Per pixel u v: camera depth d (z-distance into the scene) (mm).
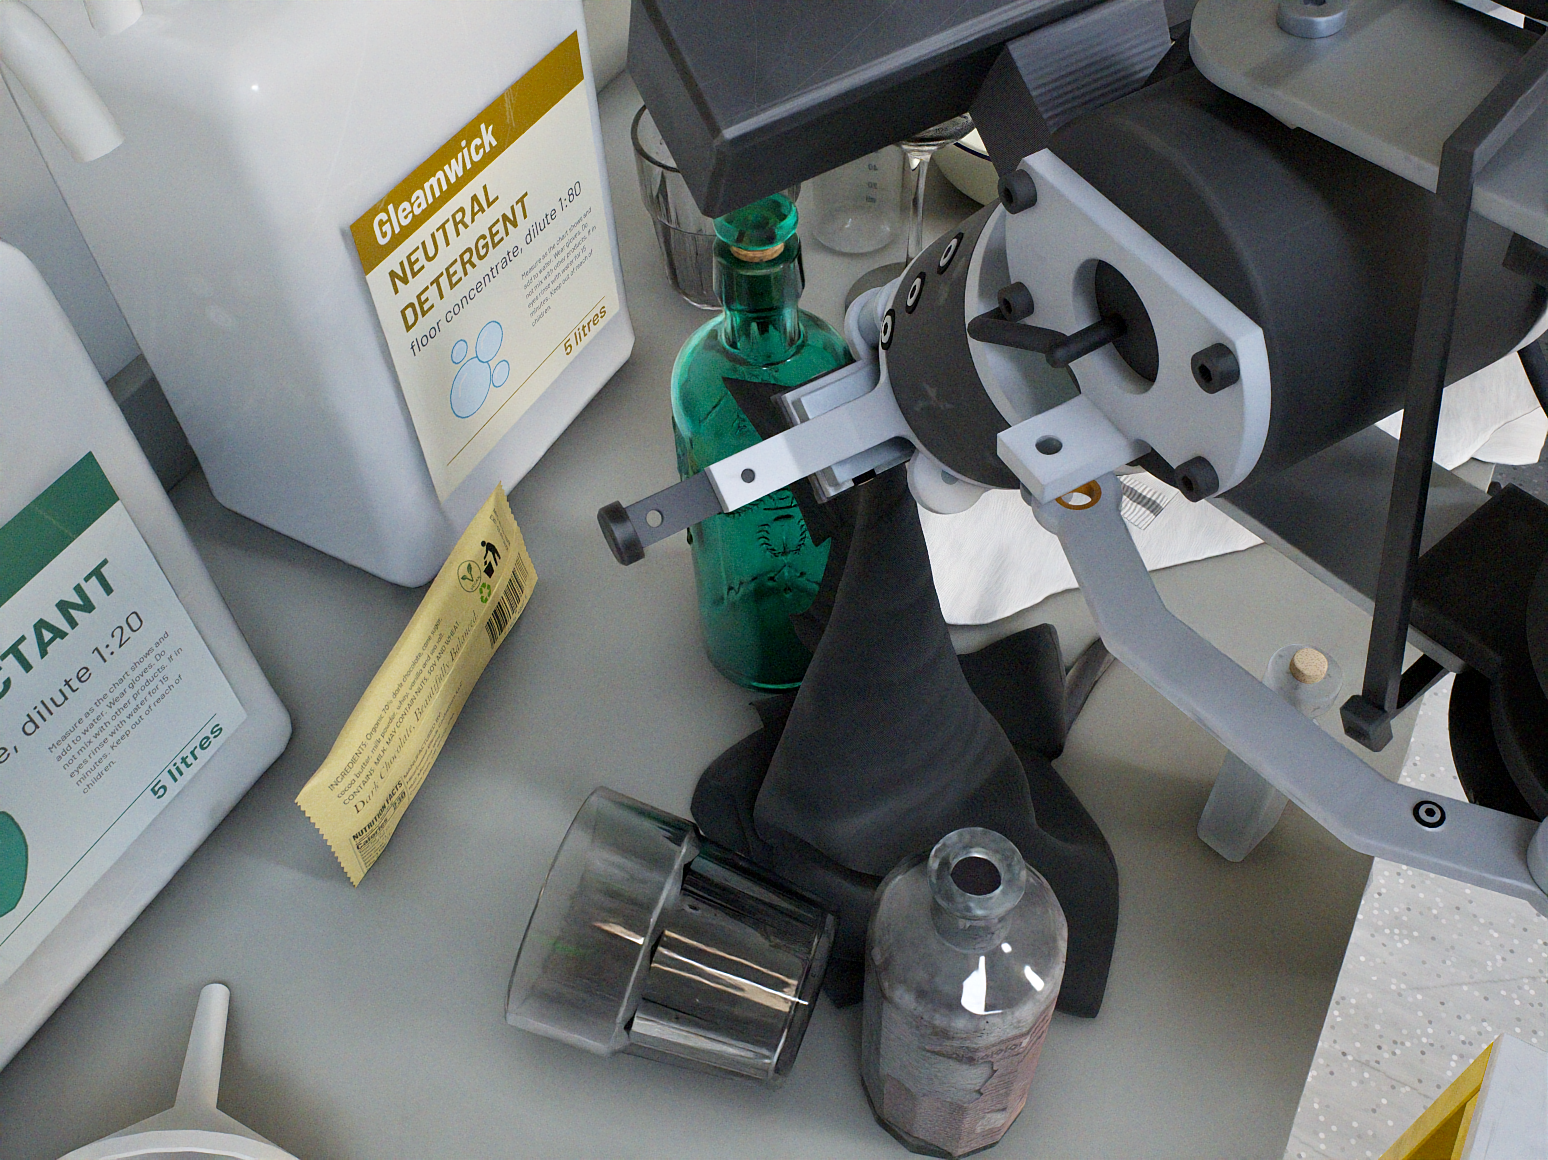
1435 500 210
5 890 449
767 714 563
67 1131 480
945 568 611
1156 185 176
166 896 534
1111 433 205
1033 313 213
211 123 439
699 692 586
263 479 603
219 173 456
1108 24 214
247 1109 482
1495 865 162
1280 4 169
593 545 639
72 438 415
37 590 417
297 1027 500
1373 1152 1321
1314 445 186
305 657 604
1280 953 506
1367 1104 1349
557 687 590
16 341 387
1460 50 163
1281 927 513
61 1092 488
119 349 634
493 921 524
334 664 601
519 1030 497
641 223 788
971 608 605
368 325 516
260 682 537
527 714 582
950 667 449
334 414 535
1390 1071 1368
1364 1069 1370
